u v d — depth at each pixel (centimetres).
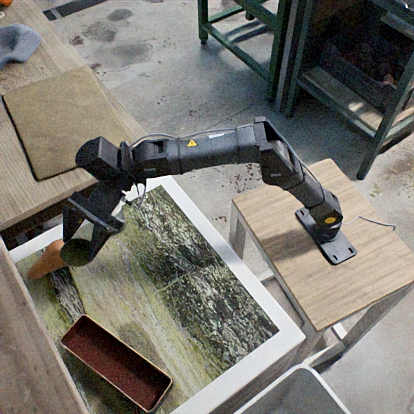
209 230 108.9
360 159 232.6
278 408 112.4
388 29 259.9
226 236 205.4
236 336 93.2
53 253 97.9
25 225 117.0
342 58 210.9
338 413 86.8
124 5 320.0
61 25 305.7
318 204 96.0
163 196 114.8
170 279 100.9
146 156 79.9
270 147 76.5
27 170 116.7
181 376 88.5
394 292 107.3
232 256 104.7
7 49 146.3
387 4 160.2
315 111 254.1
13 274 44.4
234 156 79.7
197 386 87.4
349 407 162.2
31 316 41.8
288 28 207.9
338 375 168.8
